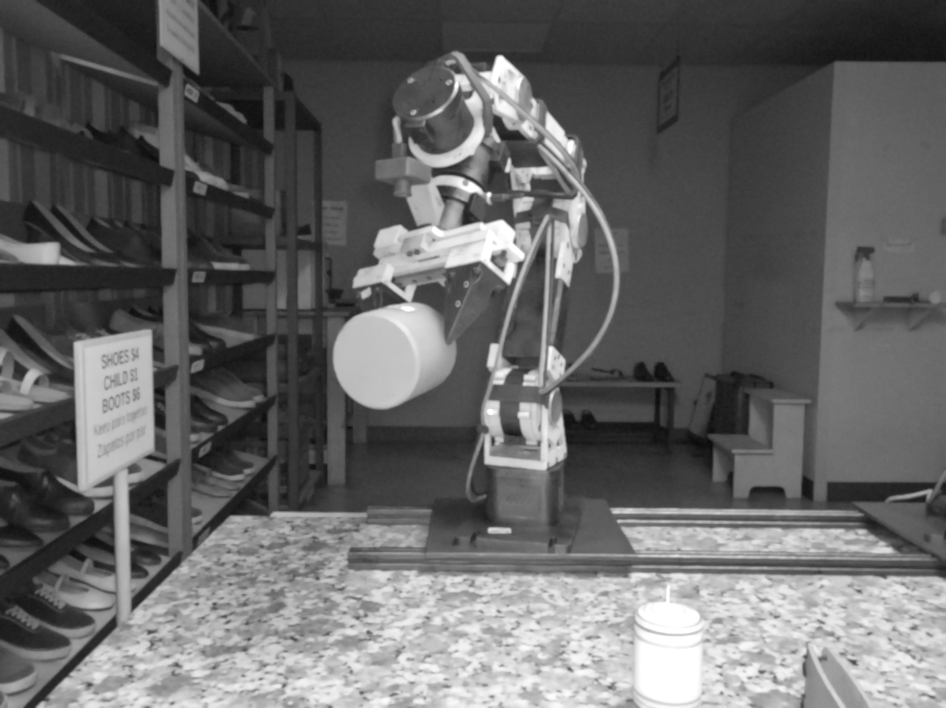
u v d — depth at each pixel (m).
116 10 2.453
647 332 5.513
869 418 4.111
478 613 0.809
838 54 5.131
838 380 4.092
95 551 2.146
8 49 2.191
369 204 5.406
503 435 0.977
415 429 5.537
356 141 5.370
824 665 0.474
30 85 2.303
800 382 4.307
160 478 2.122
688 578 0.909
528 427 0.950
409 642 0.744
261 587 0.871
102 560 2.143
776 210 4.645
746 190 5.122
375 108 5.354
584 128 5.390
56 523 1.658
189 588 0.867
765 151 4.817
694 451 5.309
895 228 4.033
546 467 0.961
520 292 0.945
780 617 0.807
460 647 0.735
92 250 2.011
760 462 4.178
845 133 3.989
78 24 1.660
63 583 1.950
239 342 3.124
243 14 3.496
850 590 0.880
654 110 5.389
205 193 2.500
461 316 0.712
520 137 0.899
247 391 3.298
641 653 0.623
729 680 0.680
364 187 5.396
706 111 5.395
